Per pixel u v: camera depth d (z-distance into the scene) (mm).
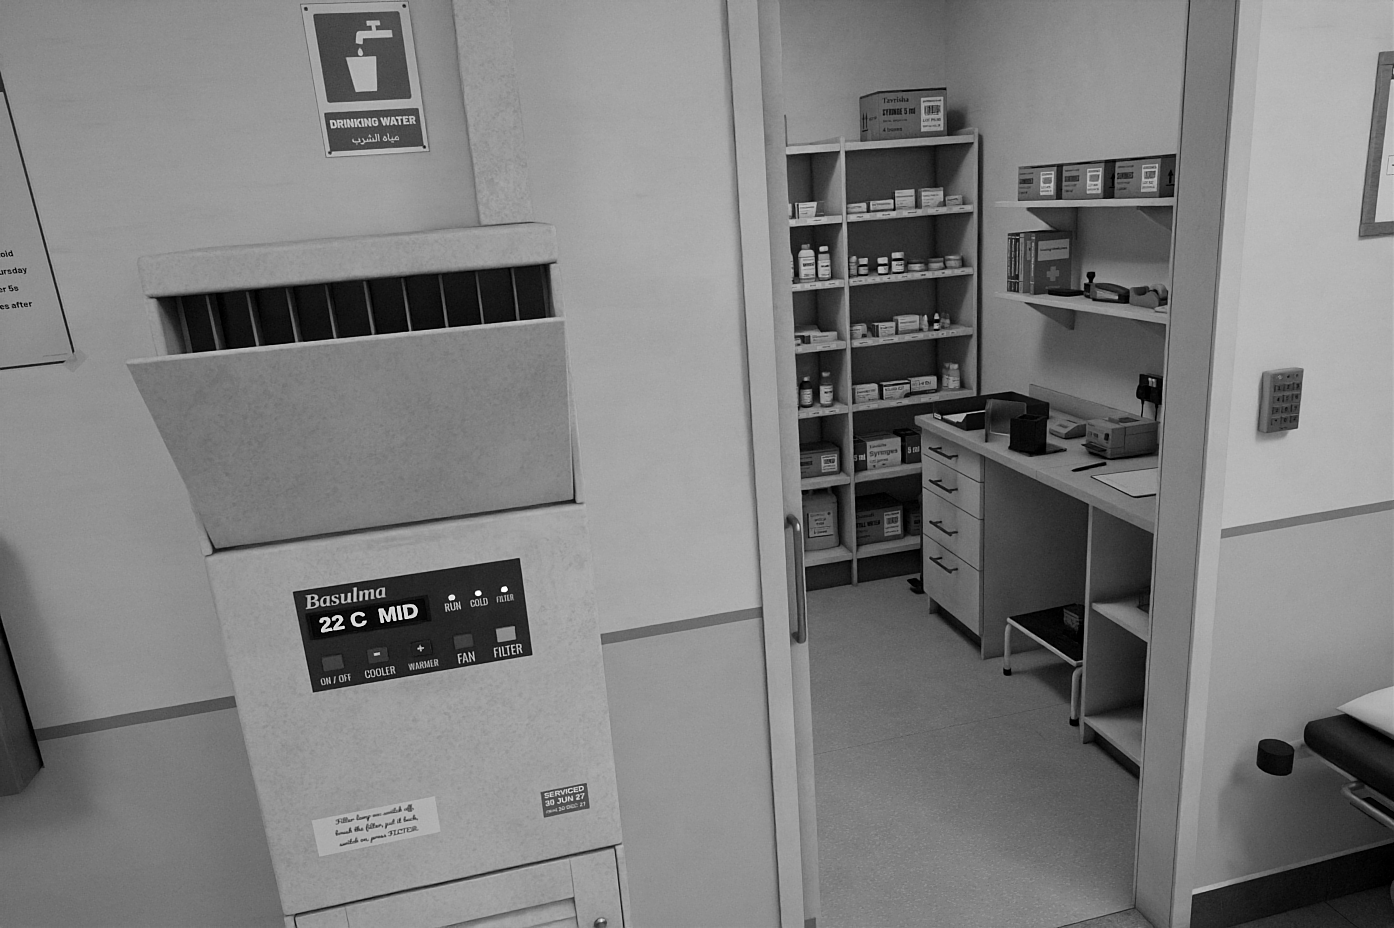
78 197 1373
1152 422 3070
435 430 1196
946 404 3781
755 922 1970
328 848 1385
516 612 1364
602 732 1443
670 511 1704
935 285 4505
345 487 1229
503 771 1421
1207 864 2234
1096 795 2813
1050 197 3311
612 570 1706
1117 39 3170
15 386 1414
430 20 1423
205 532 1238
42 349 1409
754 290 1630
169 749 1599
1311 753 2049
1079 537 3612
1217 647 2079
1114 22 3174
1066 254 3477
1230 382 1905
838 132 4229
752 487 1730
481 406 1185
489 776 1417
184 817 1634
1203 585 2015
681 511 1709
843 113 4213
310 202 1445
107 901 1638
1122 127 3203
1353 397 1998
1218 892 2256
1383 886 2387
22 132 1338
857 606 4190
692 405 1665
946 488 3628
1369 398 2009
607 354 1608
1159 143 3046
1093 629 2963
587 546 1366
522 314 1347
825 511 4391
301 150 1425
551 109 1493
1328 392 1980
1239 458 1968
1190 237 1901
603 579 1706
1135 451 3081
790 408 1752
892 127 3983
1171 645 2117
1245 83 1751
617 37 1490
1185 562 2038
